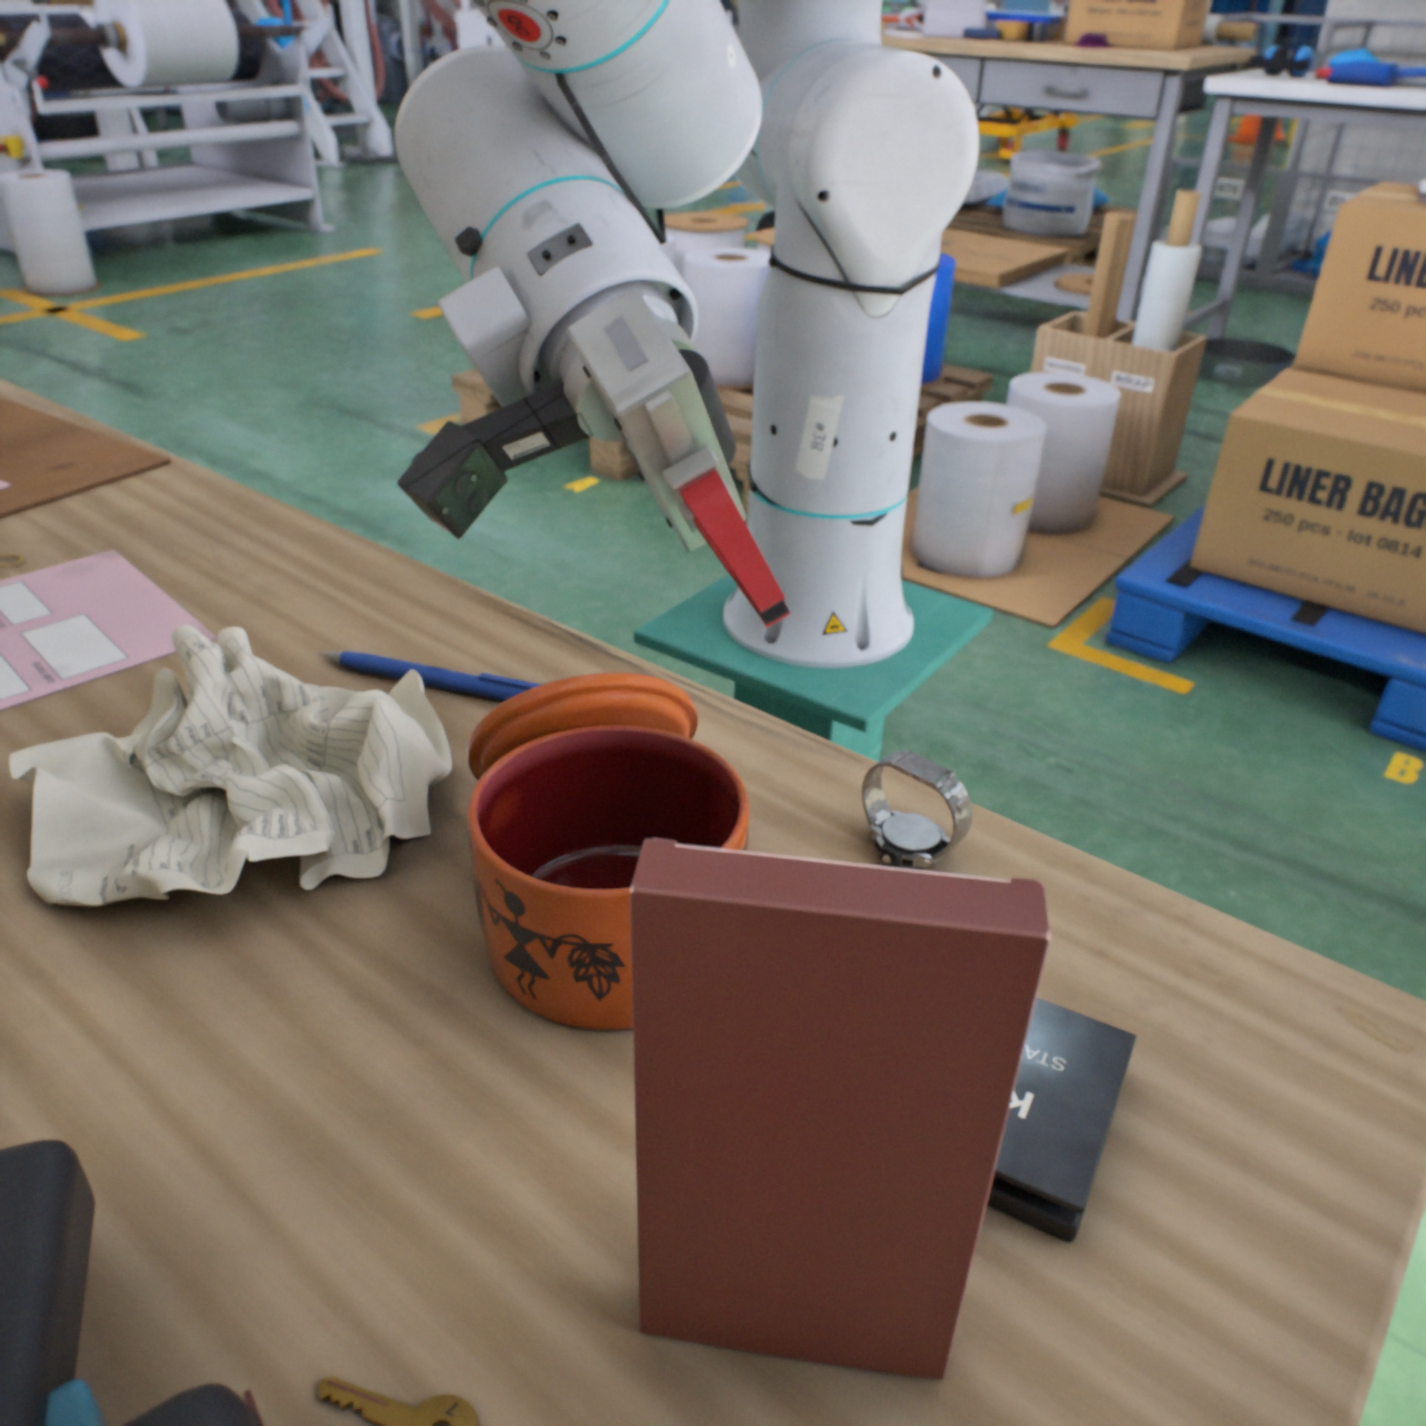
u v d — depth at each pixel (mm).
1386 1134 379
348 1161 363
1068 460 2569
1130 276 3637
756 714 583
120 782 512
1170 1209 354
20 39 4134
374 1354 313
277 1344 315
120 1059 394
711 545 561
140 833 492
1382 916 1615
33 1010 411
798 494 866
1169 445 2875
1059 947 448
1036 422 2406
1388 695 1959
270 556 722
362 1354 313
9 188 4119
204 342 3840
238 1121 374
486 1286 329
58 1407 263
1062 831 1759
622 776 465
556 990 399
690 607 999
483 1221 346
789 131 745
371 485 2842
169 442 3059
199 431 3133
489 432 582
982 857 493
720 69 590
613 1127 375
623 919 377
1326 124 4744
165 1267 332
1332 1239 347
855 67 704
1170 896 474
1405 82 3115
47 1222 293
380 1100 382
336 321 4091
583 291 553
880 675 910
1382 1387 1076
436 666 615
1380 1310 329
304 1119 375
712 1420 301
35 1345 269
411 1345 315
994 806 1808
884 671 916
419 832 493
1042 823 1774
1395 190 2288
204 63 4531
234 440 3082
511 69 620
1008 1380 311
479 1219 347
